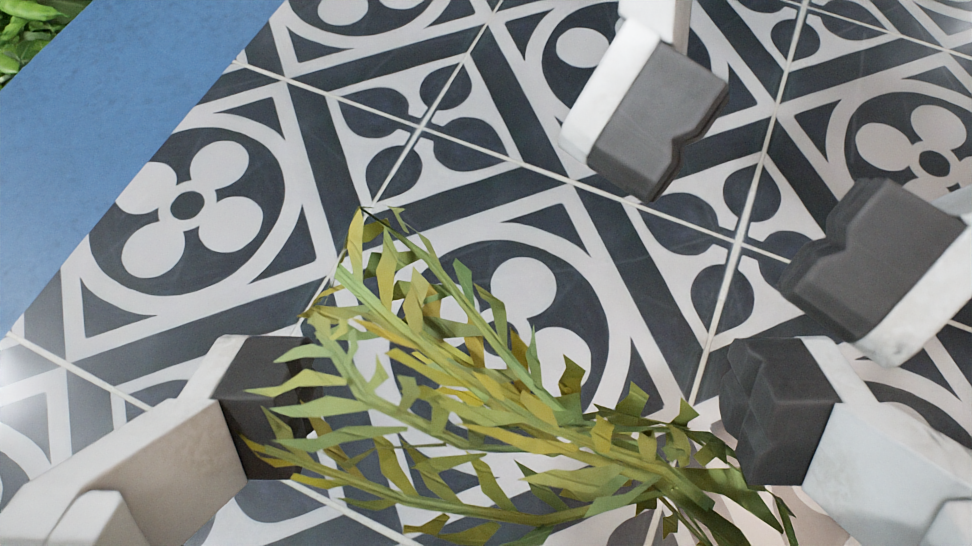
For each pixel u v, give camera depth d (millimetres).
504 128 356
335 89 370
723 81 68
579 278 312
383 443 87
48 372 290
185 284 311
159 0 409
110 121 361
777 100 366
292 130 356
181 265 316
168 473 79
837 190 337
